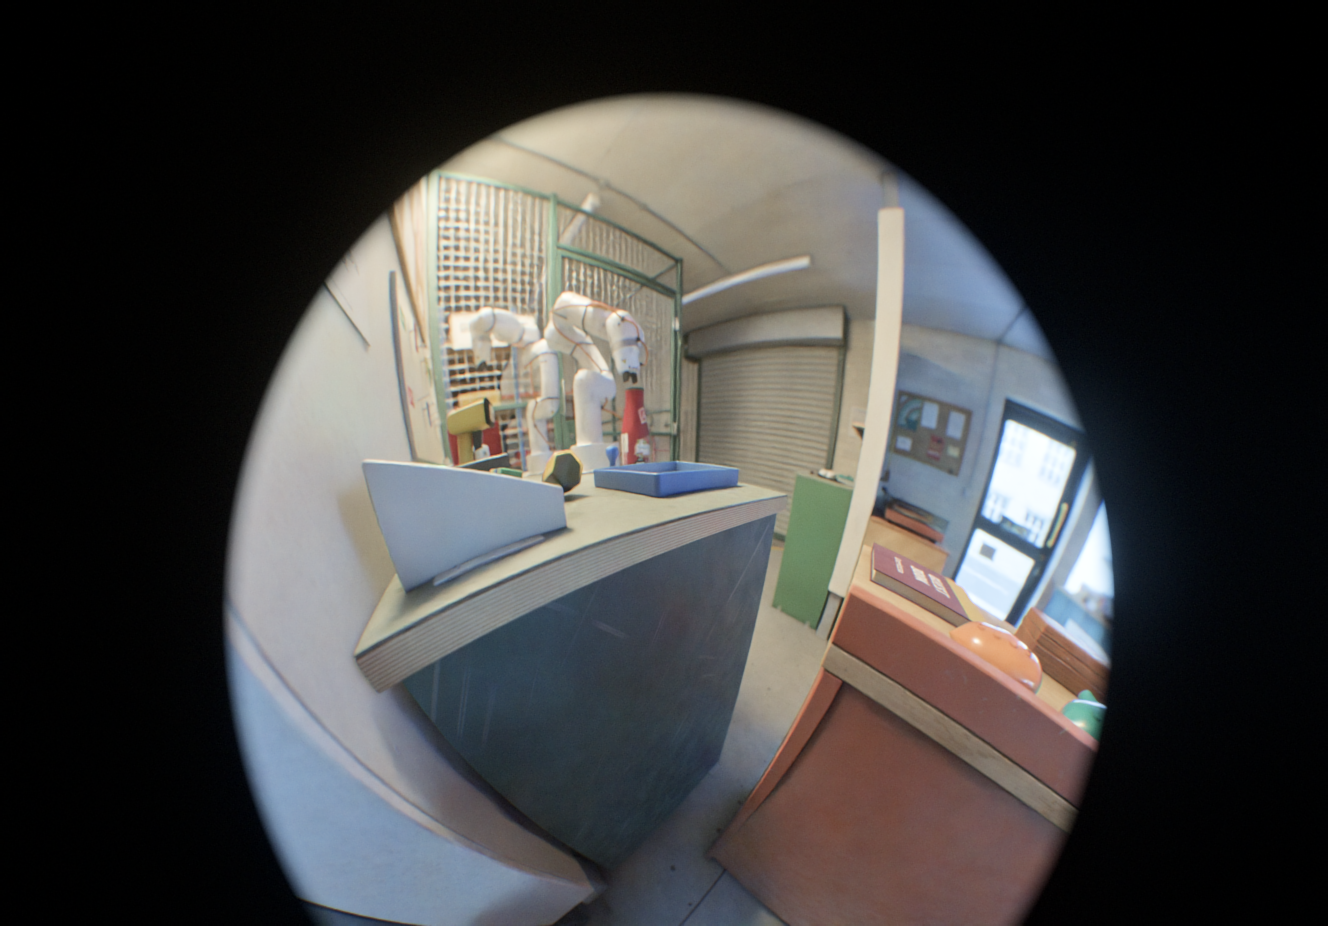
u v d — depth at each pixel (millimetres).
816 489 1253
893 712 128
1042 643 96
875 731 144
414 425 270
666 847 662
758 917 470
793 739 212
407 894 71
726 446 3097
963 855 81
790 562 1567
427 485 114
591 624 219
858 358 1509
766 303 1567
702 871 599
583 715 253
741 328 1999
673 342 1401
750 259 1022
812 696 182
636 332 463
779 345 1945
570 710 236
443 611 114
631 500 305
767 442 2655
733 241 873
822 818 211
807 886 274
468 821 133
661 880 578
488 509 157
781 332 1742
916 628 105
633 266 1188
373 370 113
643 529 214
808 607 1569
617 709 295
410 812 76
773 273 1119
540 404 710
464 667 140
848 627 143
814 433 2189
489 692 161
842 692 161
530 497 179
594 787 324
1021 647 75
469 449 345
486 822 162
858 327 1345
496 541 171
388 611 106
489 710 165
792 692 1178
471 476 137
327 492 64
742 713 1095
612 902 514
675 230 811
